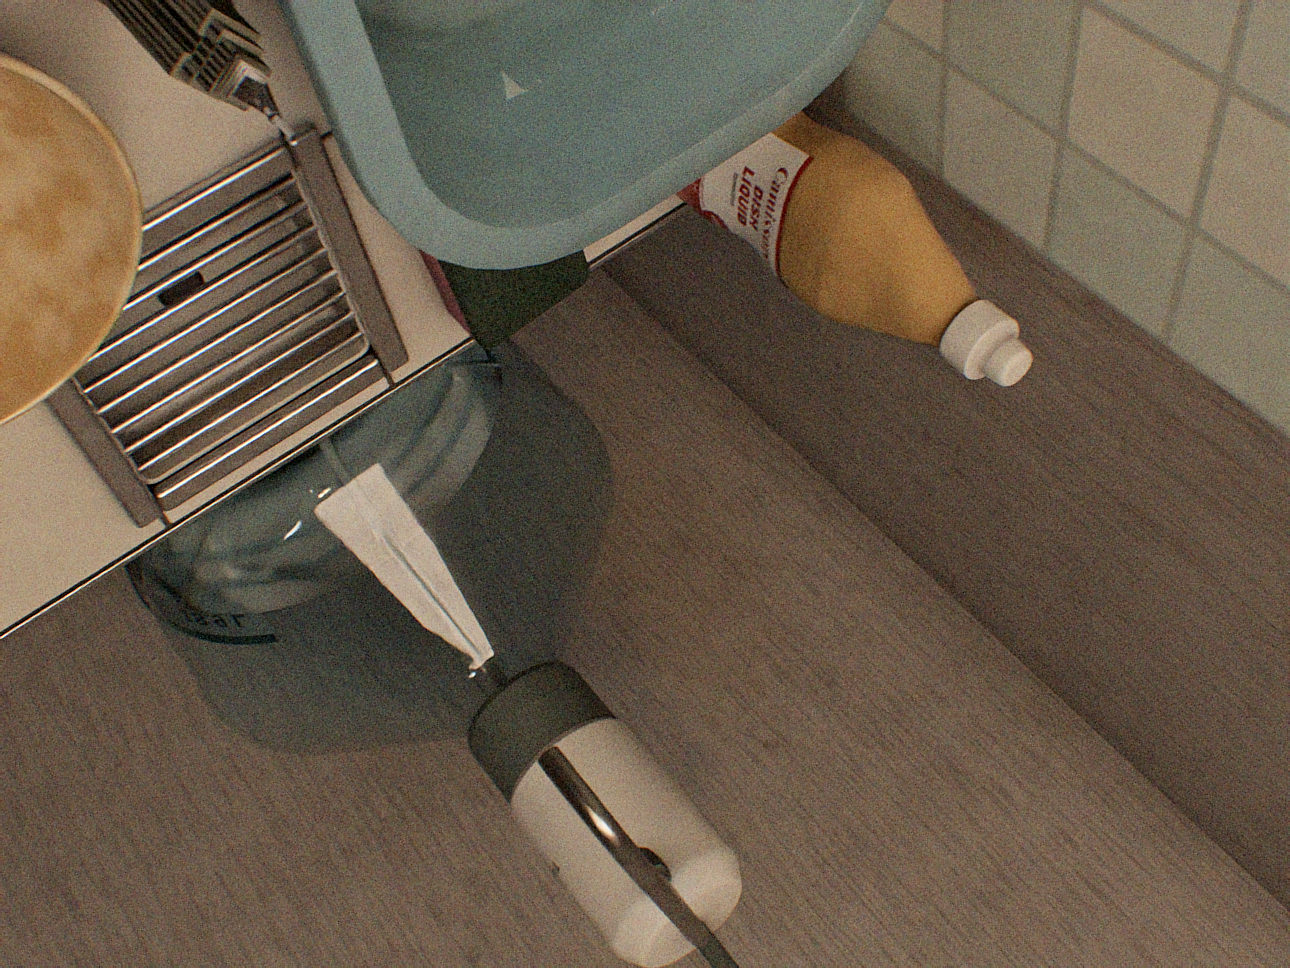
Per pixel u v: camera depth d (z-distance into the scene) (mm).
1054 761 951
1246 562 711
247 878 981
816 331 967
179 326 679
